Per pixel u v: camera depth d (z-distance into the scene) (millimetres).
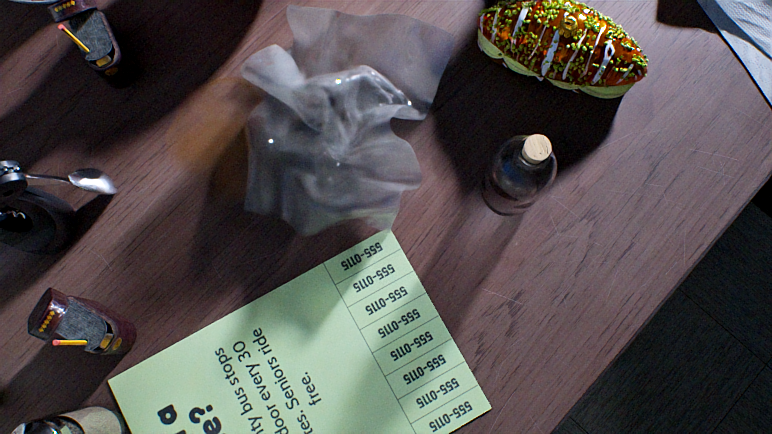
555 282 457
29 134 479
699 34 493
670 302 1190
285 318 452
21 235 430
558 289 456
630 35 493
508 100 483
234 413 439
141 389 443
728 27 492
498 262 460
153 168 474
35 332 374
